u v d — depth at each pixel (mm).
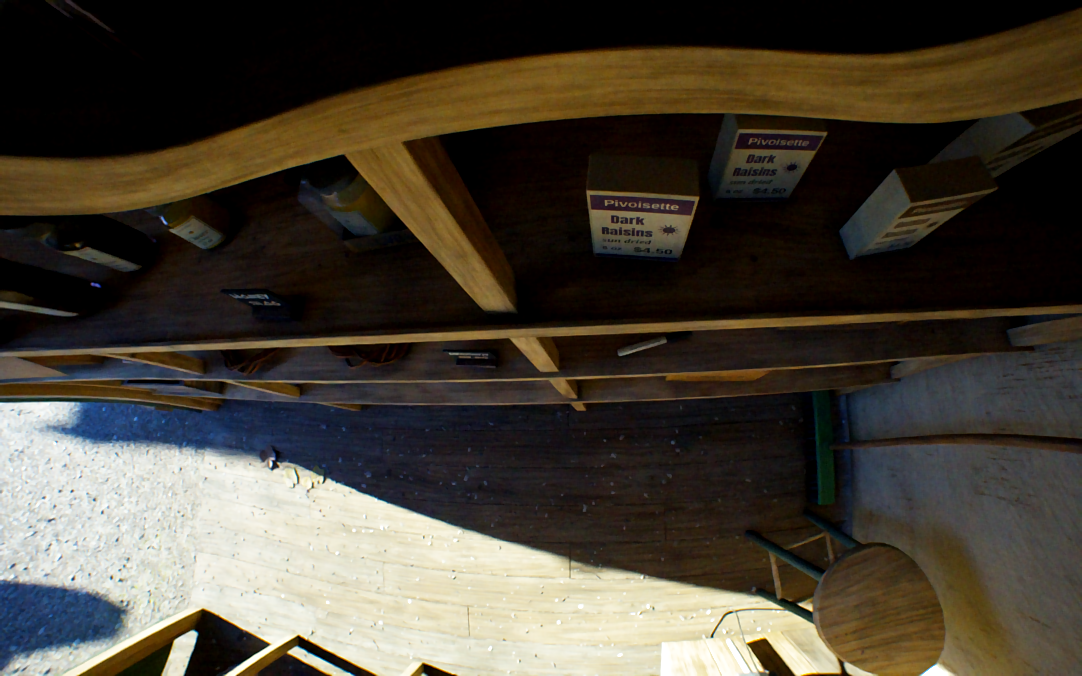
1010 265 418
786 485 1475
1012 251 422
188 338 549
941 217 357
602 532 1527
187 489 1790
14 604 1751
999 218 434
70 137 183
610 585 1470
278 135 157
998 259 422
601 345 831
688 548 1469
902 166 470
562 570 1507
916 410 1043
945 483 909
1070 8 112
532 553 1538
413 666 1410
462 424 1699
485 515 1596
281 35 182
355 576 1586
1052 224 424
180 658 1573
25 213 203
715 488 1513
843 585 830
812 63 125
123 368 999
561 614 1461
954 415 888
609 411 1639
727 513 1483
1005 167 397
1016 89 132
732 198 476
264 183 603
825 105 144
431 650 1469
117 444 1921
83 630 1671
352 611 1544
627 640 1402
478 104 155
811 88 136
